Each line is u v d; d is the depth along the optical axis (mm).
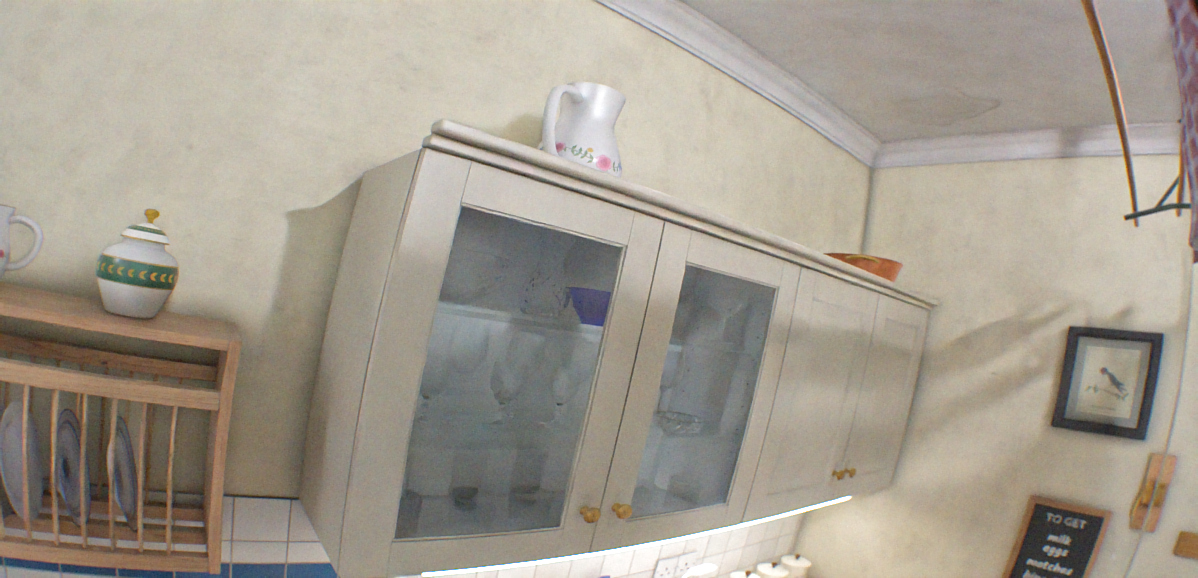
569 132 1011
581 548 942
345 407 775
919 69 1413
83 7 658
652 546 1498
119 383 595
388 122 1017
